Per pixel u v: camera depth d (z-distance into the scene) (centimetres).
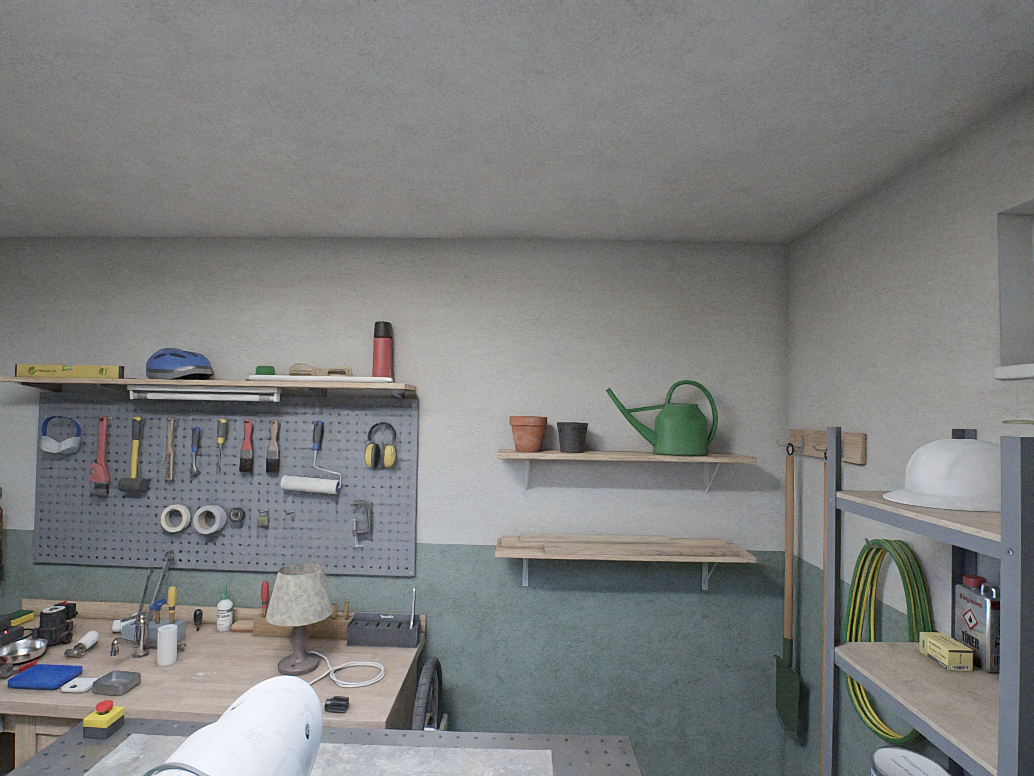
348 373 216.2
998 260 120.7
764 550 217.4
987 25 94.0
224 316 225.9
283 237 226.6
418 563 220.3
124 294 227.3
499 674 218.0
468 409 222.2
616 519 219.2
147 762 129.6
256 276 226.2
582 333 222.2
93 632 194.3
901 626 149.8
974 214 127.2
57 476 222.9
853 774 168.8
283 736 46.5
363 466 220.1
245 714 47.4
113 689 162.2
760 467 218.6
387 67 111.6
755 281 221.4
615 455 198.4
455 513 220.7
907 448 149.5
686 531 218.4
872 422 165.2
